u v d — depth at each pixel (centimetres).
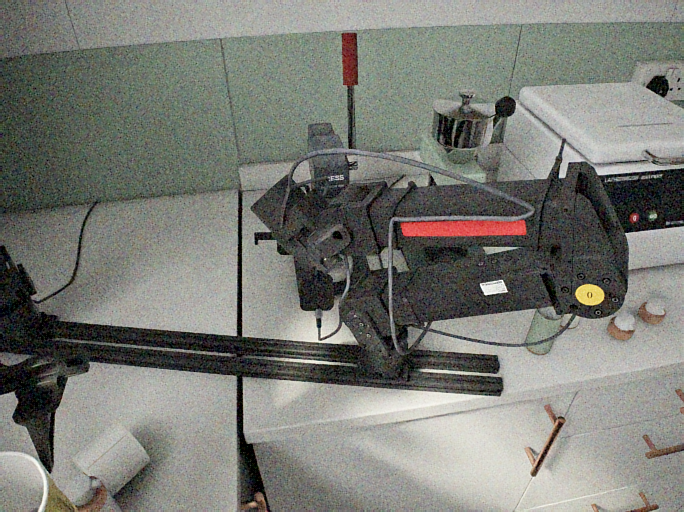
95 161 98.6
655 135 74.7
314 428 63.1
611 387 73.7
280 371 66.3
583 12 95.6
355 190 53.3
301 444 68.8
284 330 74.9
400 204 47.9
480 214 43.6
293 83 95.4
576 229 38.5
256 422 62.3
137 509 53.4
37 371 33.5
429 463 79.1
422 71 98.1
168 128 96.9
